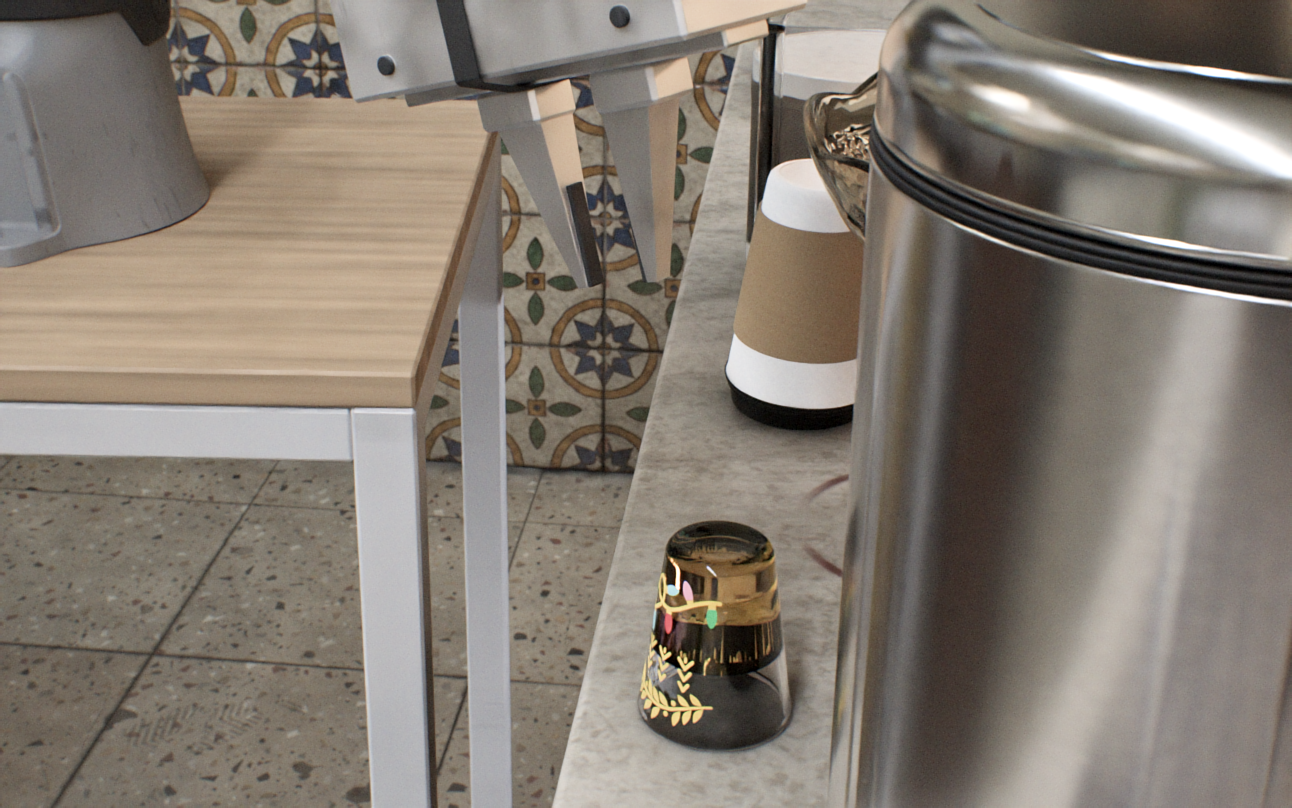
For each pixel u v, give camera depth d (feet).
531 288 8.642
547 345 8.746
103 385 2.403
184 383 2.399
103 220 2.827
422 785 2.638
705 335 2.887
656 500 2.368
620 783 1.812
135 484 8.798
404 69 1.783
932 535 1.240
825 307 2.485
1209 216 1.037
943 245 1.174
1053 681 1.189
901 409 1.252
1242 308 1.046
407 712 2.590
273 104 3.590
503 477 3.875
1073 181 1.077
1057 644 1.178
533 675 7.307
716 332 2.899
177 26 8.345
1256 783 1.154
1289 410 1.059
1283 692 1.127
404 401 2.403
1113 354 1.092
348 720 7.006
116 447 2.442
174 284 2.677
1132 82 1.069
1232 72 1.064
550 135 1.810
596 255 1.845
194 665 7.347
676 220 8.429
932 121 1.167
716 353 2.820
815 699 1.952
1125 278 1.071
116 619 7.663
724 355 2.813
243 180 3.139
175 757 6.775
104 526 8.408
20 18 2.707
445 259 2.788
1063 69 1.098
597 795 1.794
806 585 2.173
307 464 9.015
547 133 1.806
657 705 1.880
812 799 1.792
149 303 2.607
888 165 1.234
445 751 6.828
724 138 3.903
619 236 8.491
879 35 3.107
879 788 1.360
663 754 1.857
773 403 2.543
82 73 2.767
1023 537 1.172
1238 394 1.065
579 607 7.793
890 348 1.259
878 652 1.333
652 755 1.856
